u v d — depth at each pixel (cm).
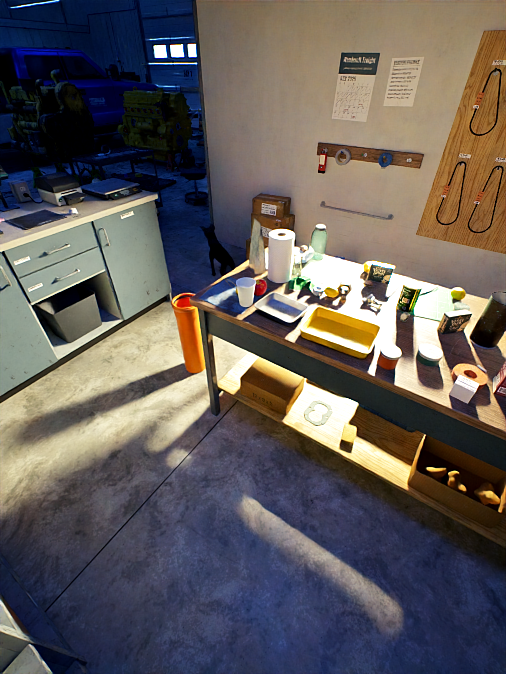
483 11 196.9
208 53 303.0
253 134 320.0
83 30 1181.7
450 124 233.0
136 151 424.8
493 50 201.5
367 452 164.8
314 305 149.0
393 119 250.3
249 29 273.2
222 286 161.6
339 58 249.1
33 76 767.0
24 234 186.7
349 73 250.2
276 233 155.2
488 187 238.0
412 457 162.7
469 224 256.7
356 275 170.7
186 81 1081.6
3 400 218.8
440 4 205.2
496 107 213.9
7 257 184.1
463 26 204.7
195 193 532.0
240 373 207.3
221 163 358.4
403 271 308.2
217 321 155.1
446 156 242.2
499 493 144.5
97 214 215.0
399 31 222.4
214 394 194.9
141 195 244.0
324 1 236.3
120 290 256.9
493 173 232.3
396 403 119.4
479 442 108.1
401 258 302.8
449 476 148.0
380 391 120.7
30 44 1075.7
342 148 279.4
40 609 132.1
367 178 282.9
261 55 278.6
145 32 1071.5
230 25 279.8
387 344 118.3
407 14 215.9
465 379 105.8
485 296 279.7
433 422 114.5
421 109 237.7
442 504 145.2
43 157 566.6
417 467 158.3
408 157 256.0
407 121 246.0
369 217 299.4
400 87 237.5
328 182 303.6
